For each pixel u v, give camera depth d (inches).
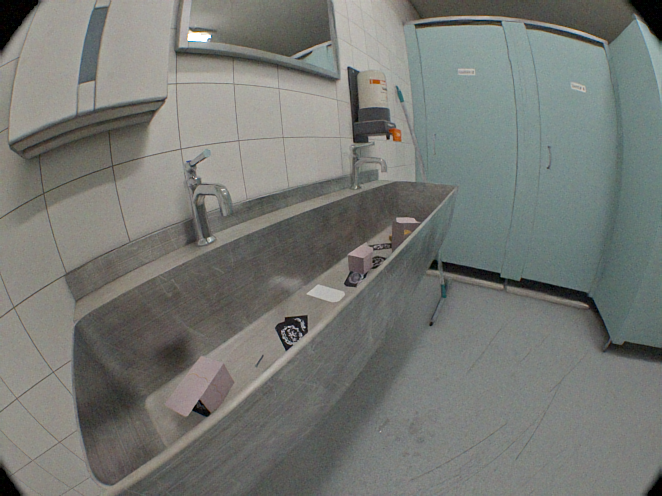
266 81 19.67
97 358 8.15
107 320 9.51
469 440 25.98
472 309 56.07
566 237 43.55
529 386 31.12
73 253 9.39
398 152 51.25
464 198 59.02
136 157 12.23
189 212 17.19
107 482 2.02
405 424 31.54
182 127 14.60
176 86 12.76
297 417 8.40
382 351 47.74
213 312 16.04
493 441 24.30
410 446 27.68
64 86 3.76
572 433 18.02
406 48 47.84
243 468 6.00
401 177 55.12
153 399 11.23
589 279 41.15
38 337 6.50
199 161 13.30
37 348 6.25
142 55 6.86
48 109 3.52
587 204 36.44
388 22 37.36
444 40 41.07
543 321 45.54
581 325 39.26
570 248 43.51
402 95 45.01
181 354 13.80
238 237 17.51
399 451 27.22
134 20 4.99
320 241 25.62
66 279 8.78
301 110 24.78
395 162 50.57
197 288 14.90
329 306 20.96
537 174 43.55
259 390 5.55
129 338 10.69
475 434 26.62
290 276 22.43
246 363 15.12
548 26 20.34
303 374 7.72
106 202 11.10
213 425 4.32
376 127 31.45
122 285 11.34
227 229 20.06
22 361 4.64
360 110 31.96
